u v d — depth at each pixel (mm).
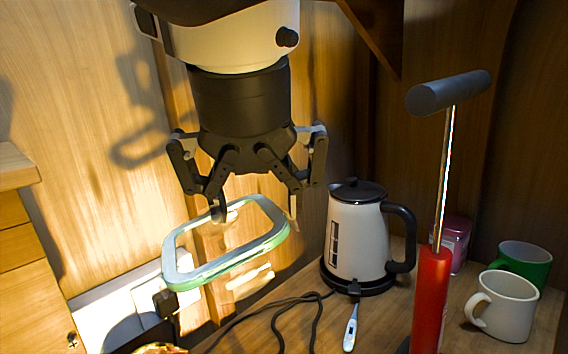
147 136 501
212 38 177
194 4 70
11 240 259
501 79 651
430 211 862
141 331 523
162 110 509
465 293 667
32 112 395
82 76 423
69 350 309
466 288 681
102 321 473
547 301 636
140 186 510
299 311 664
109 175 474
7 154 275
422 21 726
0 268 260
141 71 474
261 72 204
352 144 917
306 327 623
